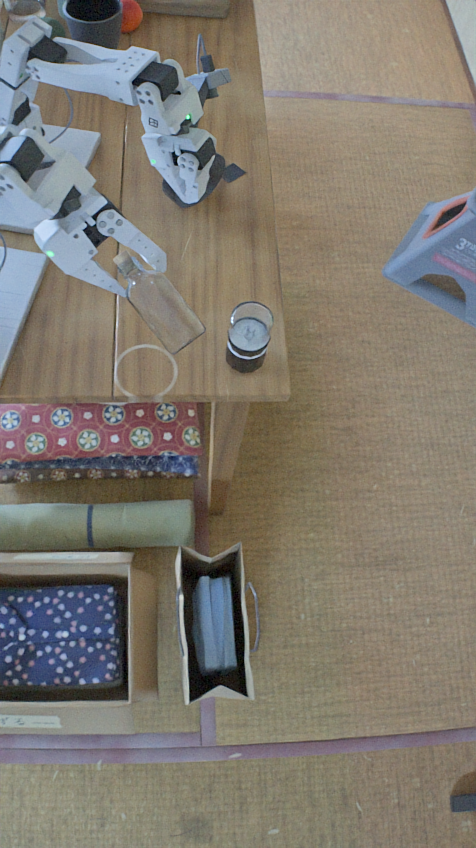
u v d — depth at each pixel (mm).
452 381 1622
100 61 649
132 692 1097
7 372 786
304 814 1240
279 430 1542
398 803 1257
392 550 1454
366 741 1299
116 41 976
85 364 797
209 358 811
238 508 1467
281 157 1856
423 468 1531
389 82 2018
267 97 1947
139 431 1336
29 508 1353
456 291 1726
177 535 1359
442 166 1892
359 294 1698
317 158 1864
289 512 1471
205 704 1307
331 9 2144
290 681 1337
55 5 1048
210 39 1033
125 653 1307
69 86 654
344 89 1988
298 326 1648
